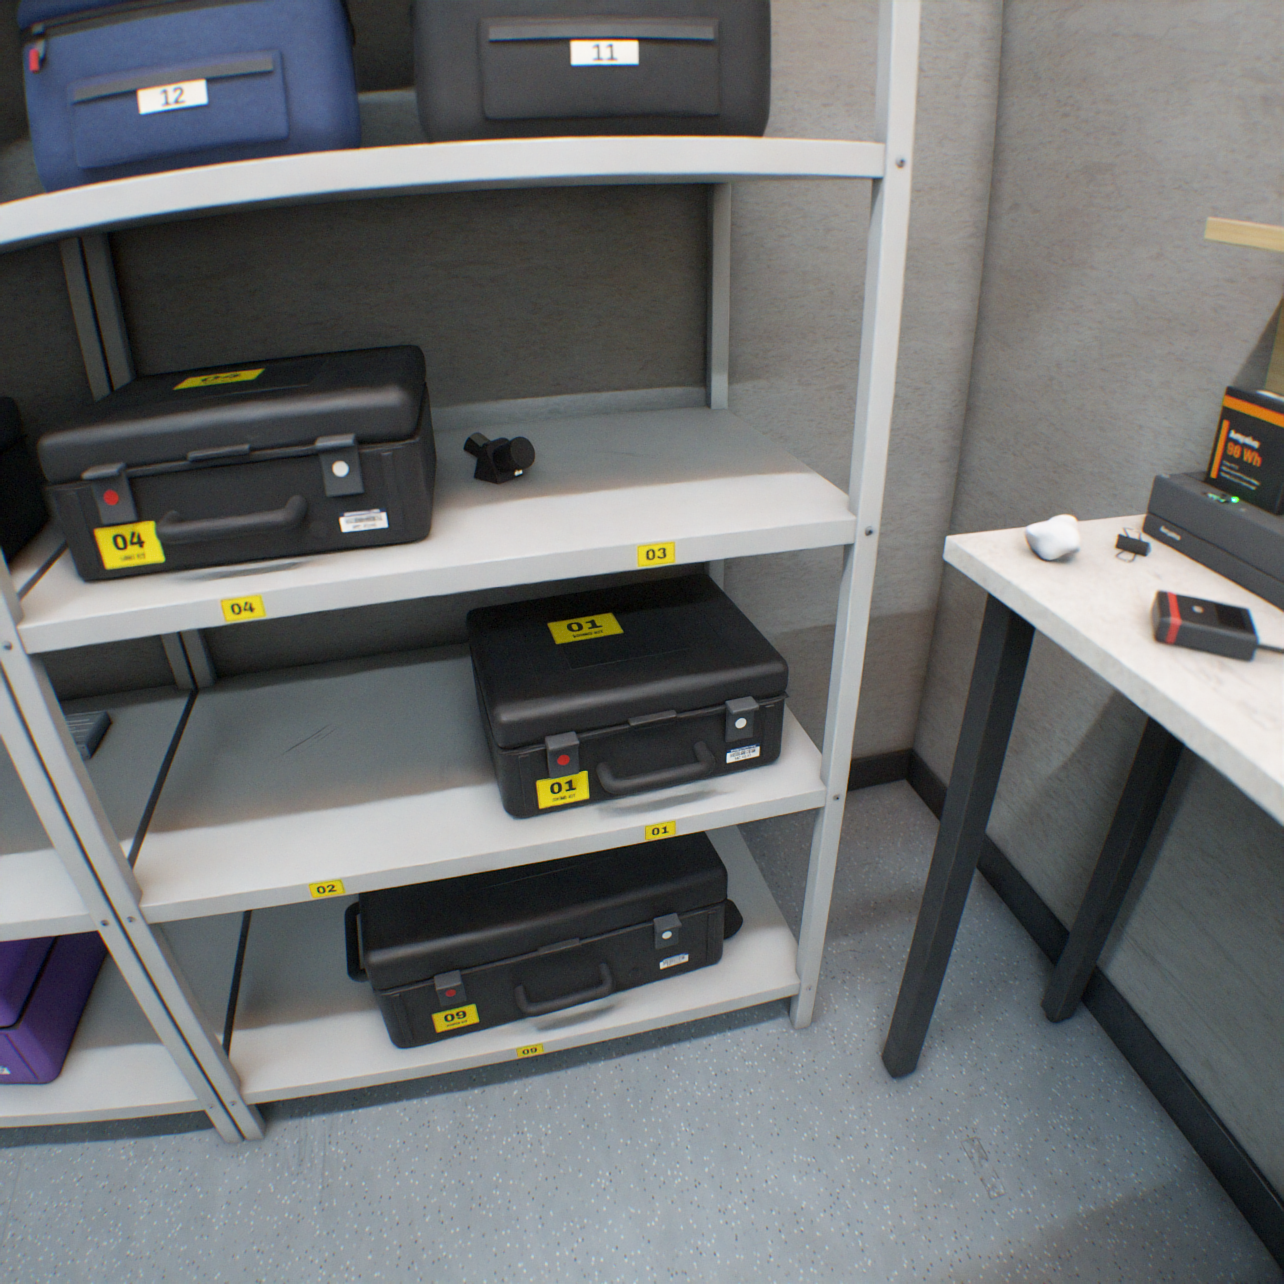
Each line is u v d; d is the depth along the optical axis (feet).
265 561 2.599
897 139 2.219
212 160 2.139
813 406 4.447
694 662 3.301
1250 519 2.241
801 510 2.875
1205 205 2.817
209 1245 3.128
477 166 2.016
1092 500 3.791
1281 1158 2.895
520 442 3.115
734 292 4.045
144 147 2.032
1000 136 3.902
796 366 4.313
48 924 2.759
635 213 3.748
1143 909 3.750
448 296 3.722
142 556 2.477
